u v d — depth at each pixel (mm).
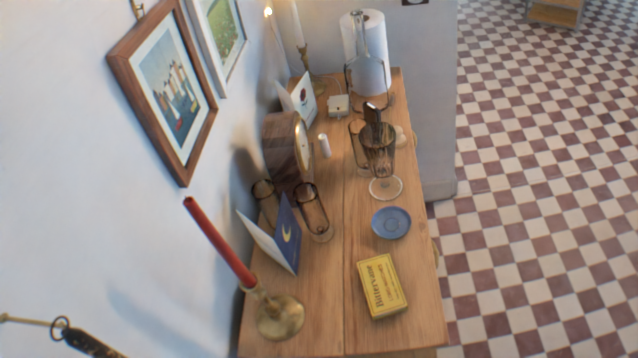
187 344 401
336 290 606
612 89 2400
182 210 493
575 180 1792
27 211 231
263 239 604
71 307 245
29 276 214
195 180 553
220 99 709
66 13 320
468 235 1577
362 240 703
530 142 2058
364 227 730
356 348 511
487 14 3423
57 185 273
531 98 2390
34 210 239
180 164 492
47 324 182
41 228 241
